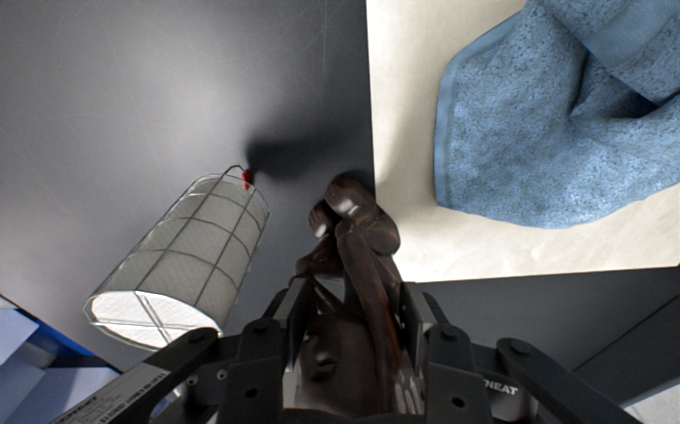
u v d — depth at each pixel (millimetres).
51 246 242
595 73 128
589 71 130
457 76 140
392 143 173
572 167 172
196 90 153
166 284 91
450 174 180
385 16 130
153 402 59
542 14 111
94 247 242
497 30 130
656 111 124
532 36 115
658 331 302
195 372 73
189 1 127
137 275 92
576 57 127
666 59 111
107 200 207
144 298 90
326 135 170
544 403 60
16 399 2139
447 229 223
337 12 129
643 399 330
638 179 162
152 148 177
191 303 93
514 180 179
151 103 158
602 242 232
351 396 91
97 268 262
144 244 108
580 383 62
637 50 108
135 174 191
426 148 175
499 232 225
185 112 162
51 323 337
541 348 372
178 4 128
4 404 2066
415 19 131
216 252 111
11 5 129
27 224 224
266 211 212
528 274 262
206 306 97
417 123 164
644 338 317
